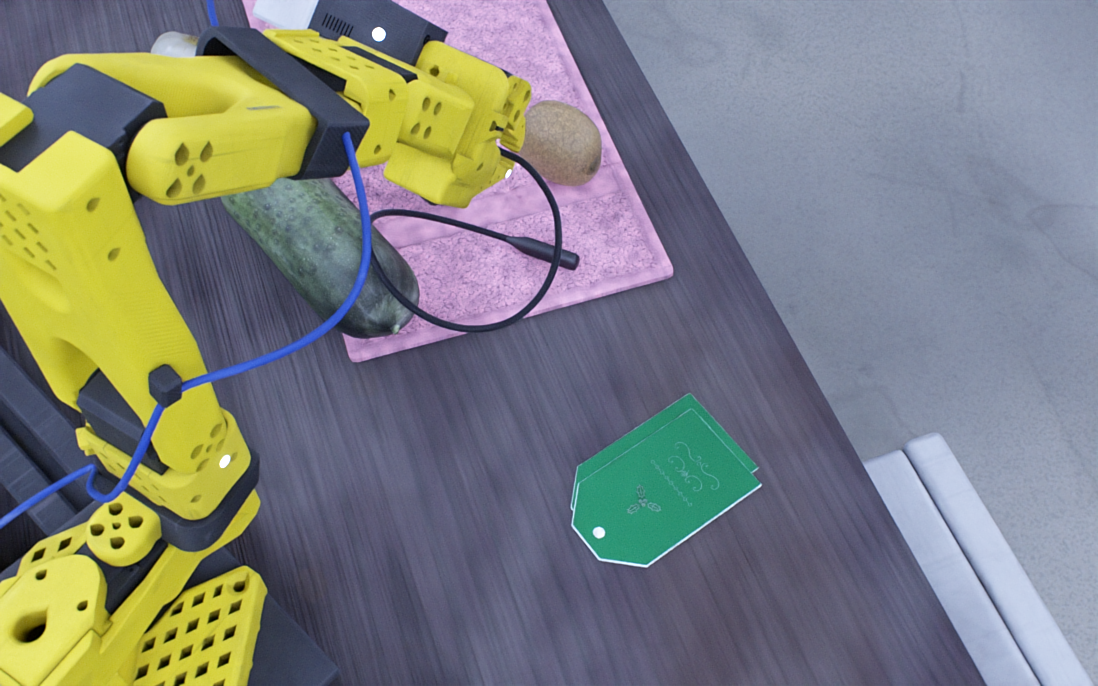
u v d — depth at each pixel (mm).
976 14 1699
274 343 628
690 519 574
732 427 603
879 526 575
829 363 1382
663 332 634
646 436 599
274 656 491
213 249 661
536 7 762
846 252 1469
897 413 1347
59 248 314
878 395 1359
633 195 680
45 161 309
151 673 469
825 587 558
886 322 1413
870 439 1329
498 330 634
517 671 535
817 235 1483
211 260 657
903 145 1564
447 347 628
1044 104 1606
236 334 631
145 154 322
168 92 373
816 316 1417
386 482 585
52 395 610
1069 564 1251
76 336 360
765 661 539
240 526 493
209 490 435
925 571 595
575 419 605
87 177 306
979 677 536
